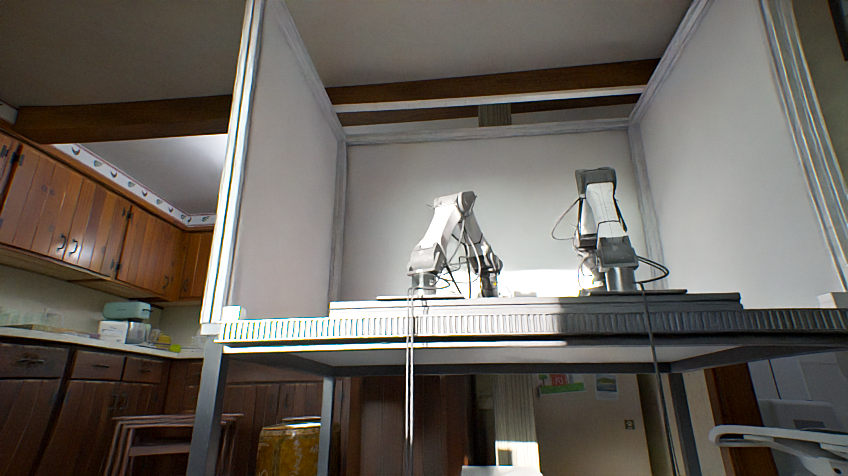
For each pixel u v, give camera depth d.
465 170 2.204
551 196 2.124
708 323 0.950
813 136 1.098
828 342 0.957
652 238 1.981
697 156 1.640
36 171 2.780
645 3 2.023
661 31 2.174
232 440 2.698
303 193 1.759
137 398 3.046
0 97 2.636
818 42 1.467
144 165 3.313
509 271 2.027
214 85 2.504
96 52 2.285
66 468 2.570
